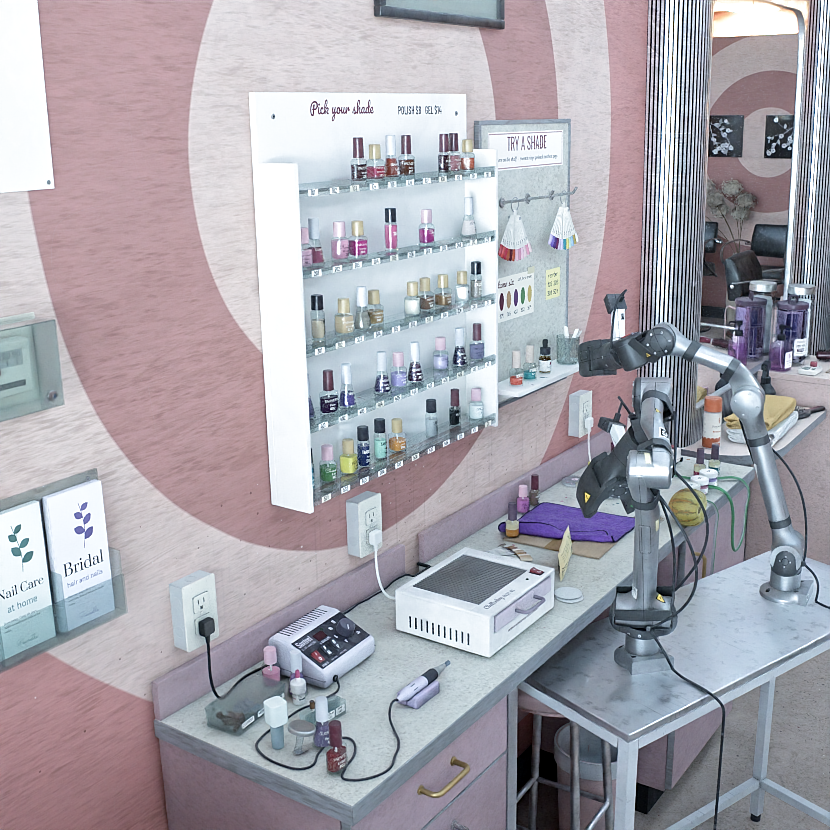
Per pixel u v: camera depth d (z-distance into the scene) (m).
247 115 1.755
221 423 1.805
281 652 1.864
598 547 2.407
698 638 2.159
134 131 1.568
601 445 3.049
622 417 3.207
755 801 2.764
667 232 3.105
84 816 1.666
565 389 2.863
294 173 1.730
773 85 3.562
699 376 3.328
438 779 1.735
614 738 1.861
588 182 2.811
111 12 1.503
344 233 1.904
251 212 1.794
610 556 2.368
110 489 1.625
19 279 1.442
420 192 2.162
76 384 1.546
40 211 1.455
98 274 1.551
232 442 1.833
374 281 2.076
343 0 1.911
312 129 1.867
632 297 3.148
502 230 2.452
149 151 1.597
